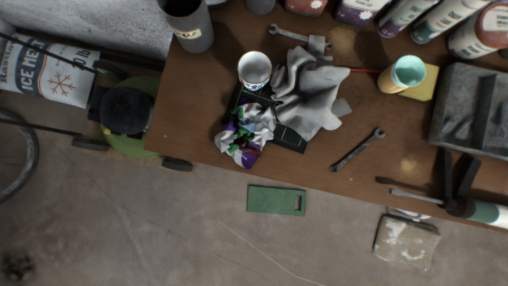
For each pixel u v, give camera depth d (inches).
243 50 21.41
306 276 53.03
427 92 20.48
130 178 53.68
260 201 52.68
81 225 53.16
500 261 53.46
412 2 17.24
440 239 53.58
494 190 21.03
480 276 53.29
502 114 20.75
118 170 53.73
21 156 53.72
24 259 52.76
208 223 53.37
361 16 19.84
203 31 18.60
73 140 46.63
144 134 47.74
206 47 20.98
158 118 21.09
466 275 53.28
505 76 20.45
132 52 53.55
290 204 52.70
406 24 19.47
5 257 52.75
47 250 52.88
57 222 53.15
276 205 52.67
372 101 21.29
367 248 53.38
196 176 53.80
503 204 20.98
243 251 53.16
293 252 53.23
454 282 53.20
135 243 53.07
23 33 54.91
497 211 18.82
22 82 50.29
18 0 40.11
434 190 20.99
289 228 53.45
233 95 21.10
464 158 21.13
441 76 21.20
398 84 18.68
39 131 53.98
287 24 21.54
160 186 53.65
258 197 52.72
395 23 19.57
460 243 53.57
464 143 21.07
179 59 21.33
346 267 53.17
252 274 52.96
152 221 53.30
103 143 48.27
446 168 20.25
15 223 53.08
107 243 53.03
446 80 20.51
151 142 21.00
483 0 15.67
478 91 21.28
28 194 53.37
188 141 21.03
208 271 52.93
